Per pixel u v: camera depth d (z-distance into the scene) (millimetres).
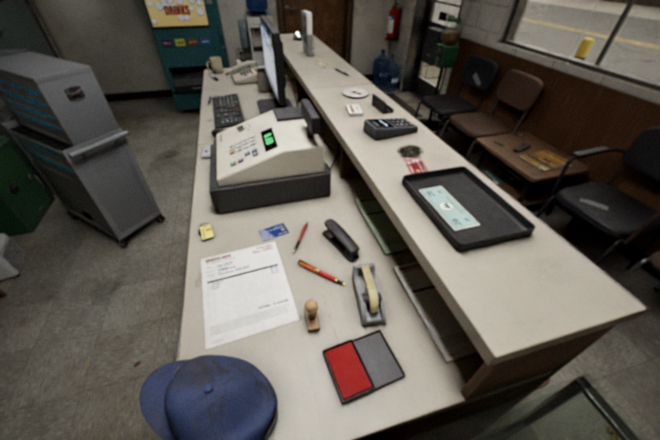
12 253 1864
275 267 835
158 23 3151
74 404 1354
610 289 544
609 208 1747
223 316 720
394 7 4118
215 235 929
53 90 1467
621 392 1416
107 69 3876
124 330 1622
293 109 1147
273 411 533
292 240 916
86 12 3480
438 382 614
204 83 2021
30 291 1802
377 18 4358
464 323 512
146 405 554
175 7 3107
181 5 3109
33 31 3225
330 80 1441
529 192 2355
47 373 1452
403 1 4091
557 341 487
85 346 1554
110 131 1752
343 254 867
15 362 1489
